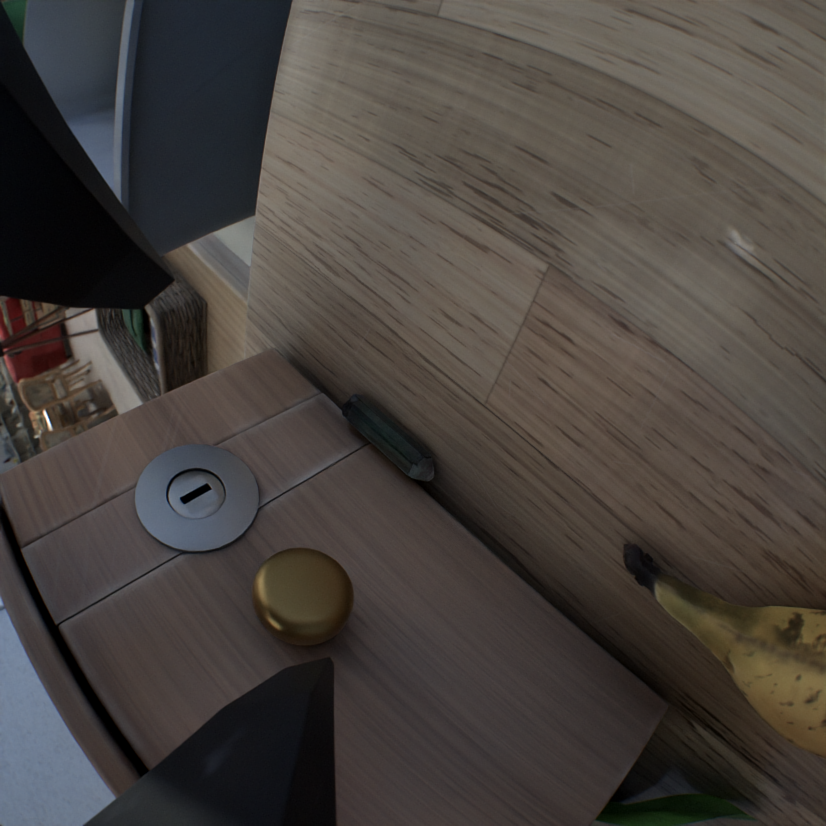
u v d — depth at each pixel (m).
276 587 0.102
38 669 0.084
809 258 0.068
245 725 0.058
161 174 0.228
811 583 0.085
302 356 0.183
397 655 0.119
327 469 0.154
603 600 0.130
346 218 0.140
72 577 0.107
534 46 0.084
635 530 0.115
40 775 0.176
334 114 0.127
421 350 0.141
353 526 0.142
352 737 0.101
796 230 0.067
